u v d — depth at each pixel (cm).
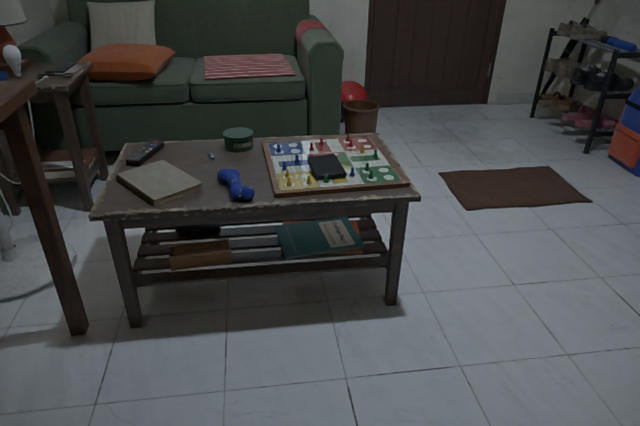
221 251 155.5
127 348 145.1
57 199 222.6
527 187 237.1
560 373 138.8
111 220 132.7
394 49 323.6
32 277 169.5
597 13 296.6
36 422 123.3
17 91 109.8
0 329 151.2
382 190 142.5
